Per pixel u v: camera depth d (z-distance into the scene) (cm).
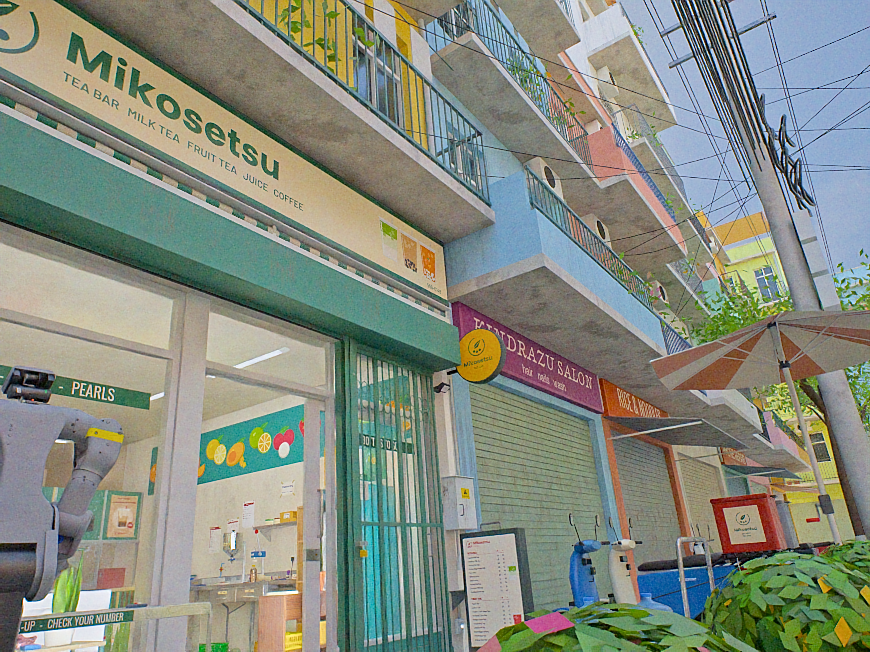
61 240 320.2
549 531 713.8
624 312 772.2
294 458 687.0
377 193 567.4
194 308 392.9
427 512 535.5
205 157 403.8
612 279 769.1
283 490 683.0
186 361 377.2
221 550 717.9
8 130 289.0
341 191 518.0
